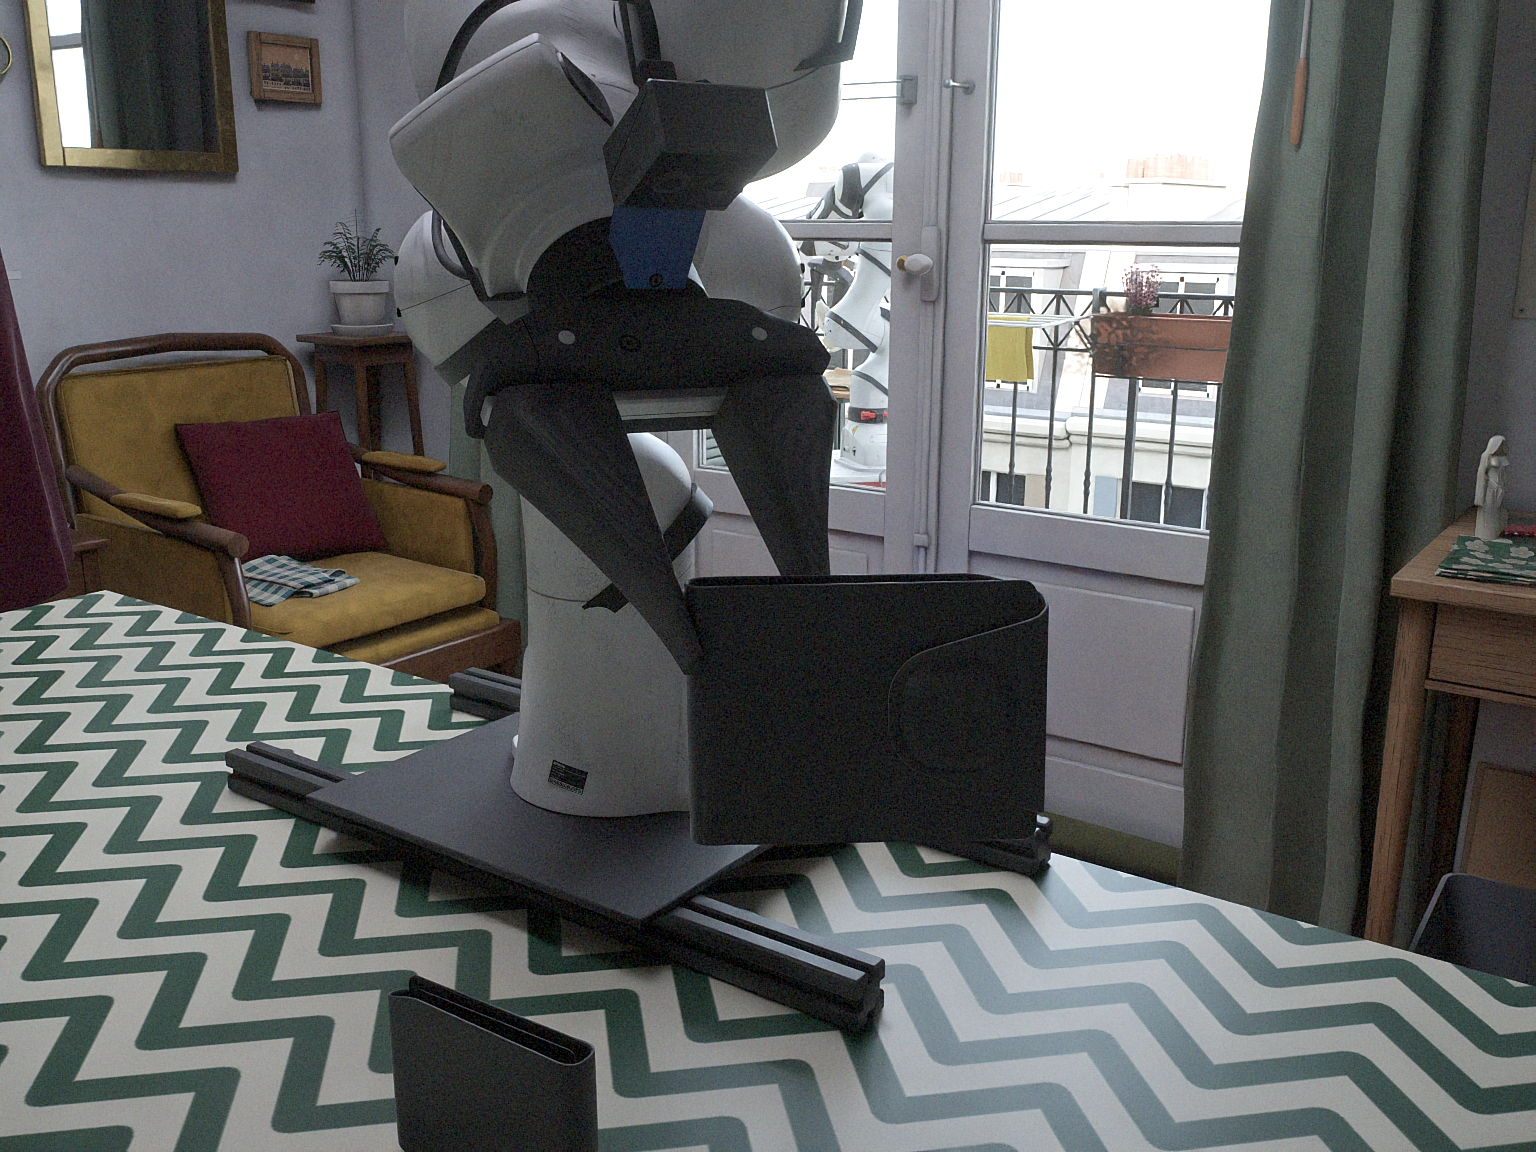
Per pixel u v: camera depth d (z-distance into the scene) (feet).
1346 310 6.726
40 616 4.823
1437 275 6.473
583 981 2.529
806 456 1.561
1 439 6.231
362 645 9.297
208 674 4.218
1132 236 8.011
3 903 2.809
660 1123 2.133
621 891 2.615
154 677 4.189
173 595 8.971
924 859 3.016
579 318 1.529
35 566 6.419
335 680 4.167
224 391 10.505
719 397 1.610
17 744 3.654
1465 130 6.243
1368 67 6.453
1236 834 7.580
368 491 10.805
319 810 3.162
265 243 11.042
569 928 2.718
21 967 2.570
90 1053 2.307
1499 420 7.053
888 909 2.797
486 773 3.168
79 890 2.864
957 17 8.340
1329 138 6.499
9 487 6.284
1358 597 6.769
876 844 3.087
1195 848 7.732
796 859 3.014
